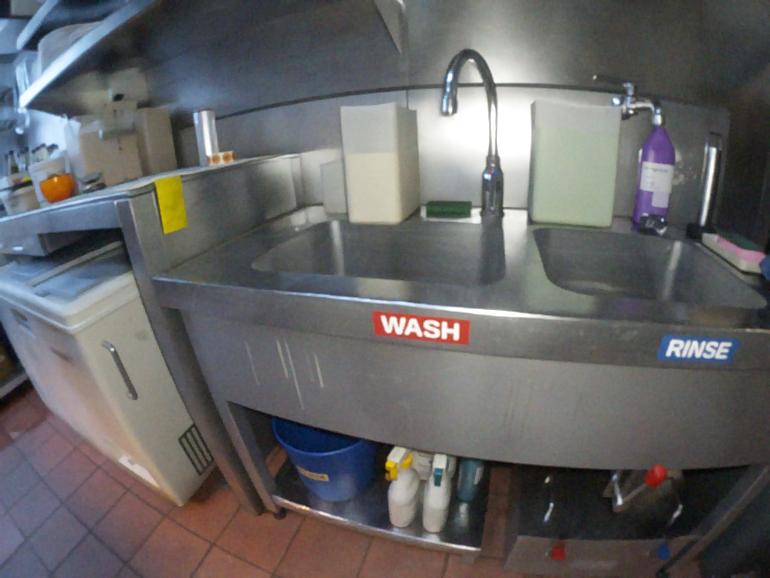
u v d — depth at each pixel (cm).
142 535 72.3
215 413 67.9
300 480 82.4
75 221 54.0
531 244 56.3
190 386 61.1
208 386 62.7
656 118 45.6
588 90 64.7
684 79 56.0
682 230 64.8
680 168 63.3
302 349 47.9
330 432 92.6
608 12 56.2
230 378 57.1
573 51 63.5
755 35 41.8
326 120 87.1
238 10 69.0
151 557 66.5
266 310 44.8
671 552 46.0
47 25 64.7
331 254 82.3
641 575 51.9
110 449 80.0
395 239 77.5
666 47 54.5
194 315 53.2
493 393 41.1
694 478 64.2
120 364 59.2
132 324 66.1
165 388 75.4
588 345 32.9
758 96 48.4
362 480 75.5
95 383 58.8
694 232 59.6
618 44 58.9
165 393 75.4
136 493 85.8
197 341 57.5
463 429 45.1
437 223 73.2
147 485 80.9
